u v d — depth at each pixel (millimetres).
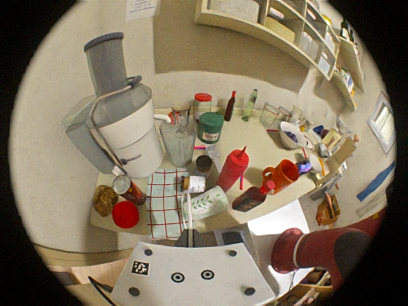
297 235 225
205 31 290
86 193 242
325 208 837
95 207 224
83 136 257
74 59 106
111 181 322
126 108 218
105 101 170
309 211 991
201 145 476
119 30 186
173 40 306
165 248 60
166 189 337
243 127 590
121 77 166
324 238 96
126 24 177
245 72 462
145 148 277
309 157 446
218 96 564
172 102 550
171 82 464
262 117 700
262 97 590
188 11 202
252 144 510
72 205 156
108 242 258
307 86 503
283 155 484
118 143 201
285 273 152
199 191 314
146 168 319
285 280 131
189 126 550
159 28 246
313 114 737
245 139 527
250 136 547
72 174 189
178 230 257
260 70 450
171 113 516
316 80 446
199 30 284
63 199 125
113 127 171
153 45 303
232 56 393
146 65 368
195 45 340
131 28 203
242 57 397
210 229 272
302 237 190
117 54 123
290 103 633
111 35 77
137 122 208
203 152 452
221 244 730
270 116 698
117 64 138
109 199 259
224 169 260
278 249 233
